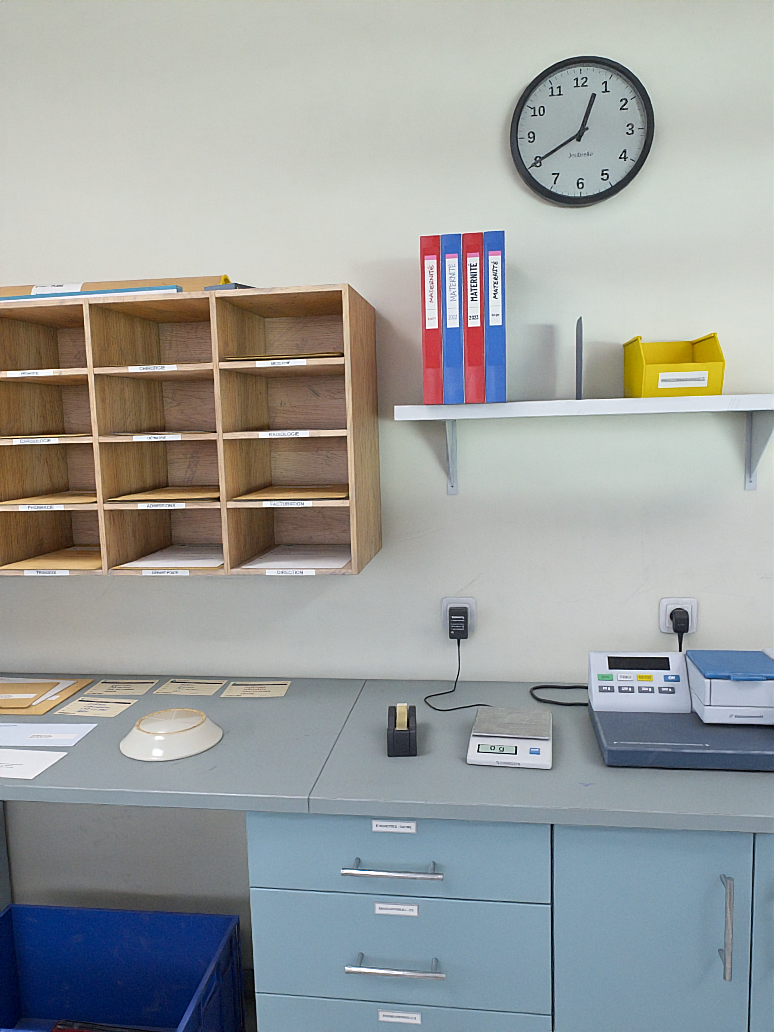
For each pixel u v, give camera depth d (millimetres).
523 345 1741
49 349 1849
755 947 1233
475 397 1499
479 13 1670
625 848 1243
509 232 1716
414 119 1715
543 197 1673
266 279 1803
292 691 1799
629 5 1628
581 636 1803
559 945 1278
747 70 1612
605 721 1467
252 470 1705
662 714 1493
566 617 1802
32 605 1989
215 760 1438
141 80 1788
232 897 2011
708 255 1666
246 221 1794
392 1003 1335
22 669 2015
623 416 1730
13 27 1814
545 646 1818
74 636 1983
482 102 1691
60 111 1822
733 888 1183
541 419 1756
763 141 1624
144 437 1544
